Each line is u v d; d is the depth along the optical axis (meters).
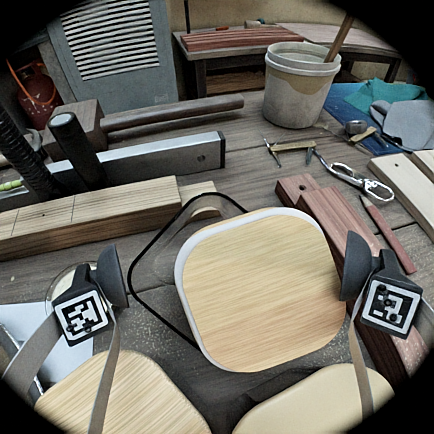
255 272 0.116
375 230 0.261
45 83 1.369
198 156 0.323
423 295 0.210
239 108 0.396
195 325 0.121
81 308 0.093
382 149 0.348
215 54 1.211
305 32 1.409
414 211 0.264
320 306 0.116
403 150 0.347
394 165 0.306
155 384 0.120
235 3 1.457
